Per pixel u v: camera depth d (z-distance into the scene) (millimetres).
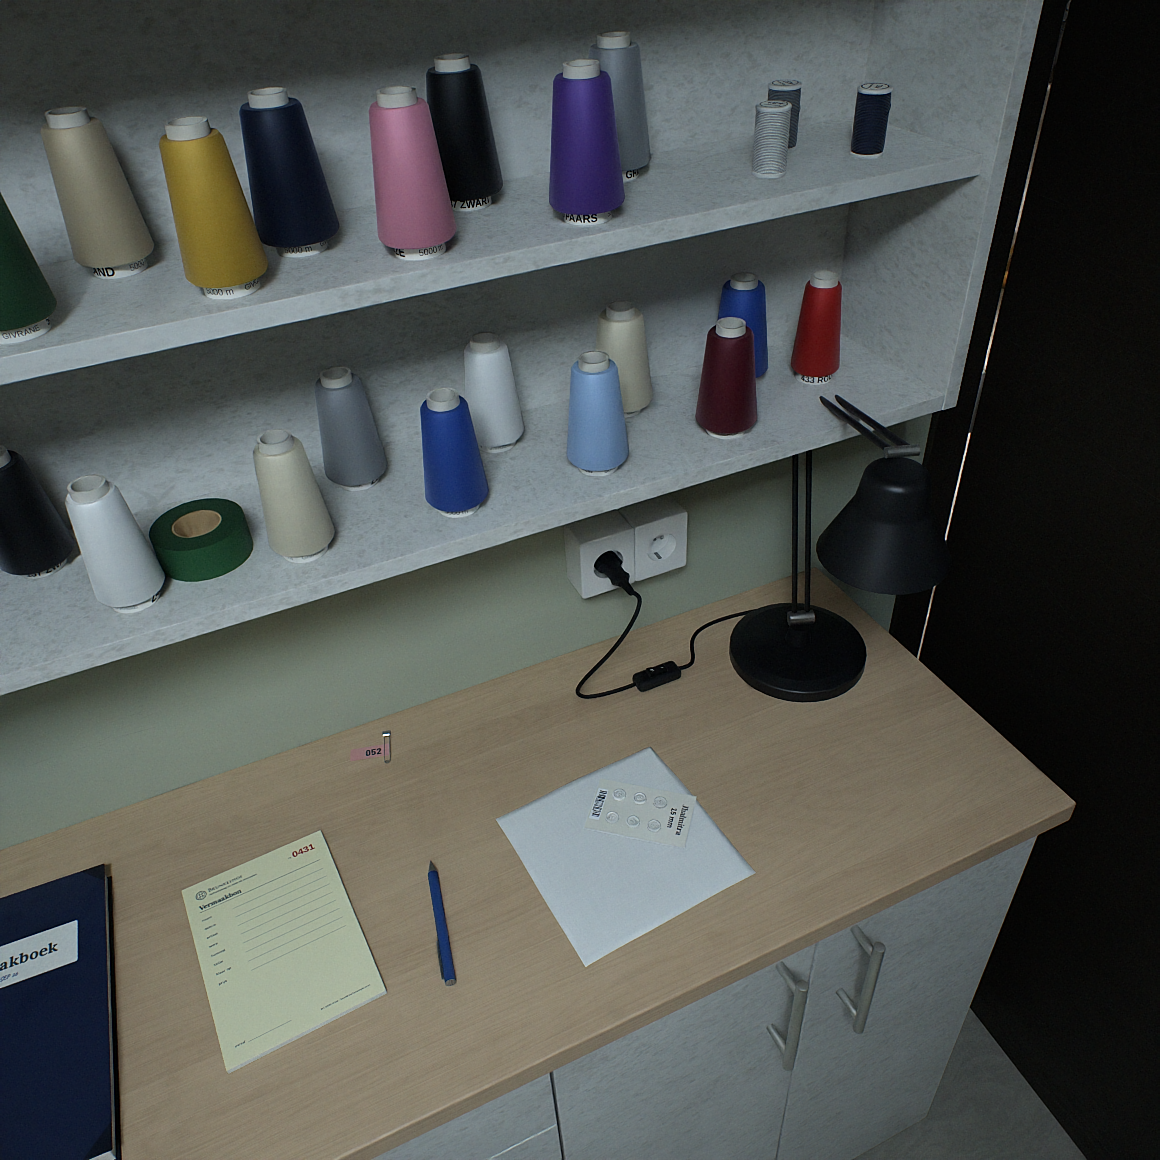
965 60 846
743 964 908
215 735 1091
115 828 1068
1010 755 1086
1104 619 1213
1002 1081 1669
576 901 966
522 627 1198
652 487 894
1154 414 1065
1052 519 1248
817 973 1042
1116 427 1117
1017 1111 1630
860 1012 1048
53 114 667
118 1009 902
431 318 911
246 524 827
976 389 1289
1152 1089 1370
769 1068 1136
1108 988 1398
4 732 977
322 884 990
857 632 1233
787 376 1041
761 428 957
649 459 921
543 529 867
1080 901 1402
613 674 1220
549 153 871
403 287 702
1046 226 1130
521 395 999
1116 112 1008
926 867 978
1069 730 1326
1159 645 1145
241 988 905
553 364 995
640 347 941
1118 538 1158
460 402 810
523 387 995
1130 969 1344
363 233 772
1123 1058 1409
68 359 634
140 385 834
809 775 1078
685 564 1192
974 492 1371
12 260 605
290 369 881
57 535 808
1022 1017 1618
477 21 786
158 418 856
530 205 806
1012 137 843
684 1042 996
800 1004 958
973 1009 1755
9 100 687
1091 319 1108
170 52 711
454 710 1184
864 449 1280
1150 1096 1378
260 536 853
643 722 1153
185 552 786
